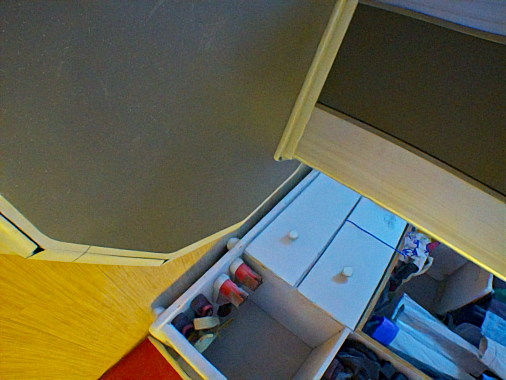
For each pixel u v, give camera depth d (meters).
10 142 0.092
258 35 0.182
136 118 0.141
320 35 0.251
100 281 0.531
